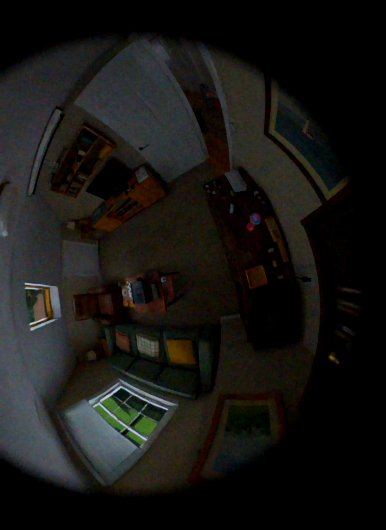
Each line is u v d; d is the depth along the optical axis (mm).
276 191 328
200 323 1488
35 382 701
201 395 773
